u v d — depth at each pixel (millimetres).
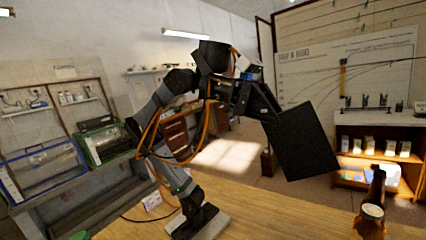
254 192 715
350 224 489
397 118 1279
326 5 1545
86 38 2135
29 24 1683
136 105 2752
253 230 540
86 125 2028
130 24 2611
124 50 2555
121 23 2496
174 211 667
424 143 1195
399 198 1402
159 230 606
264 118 314
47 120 1842
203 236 533
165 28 2540
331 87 1748
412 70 1334
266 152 2090
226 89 340
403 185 1422
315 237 475
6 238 1561
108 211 1902
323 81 1774
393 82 1437
